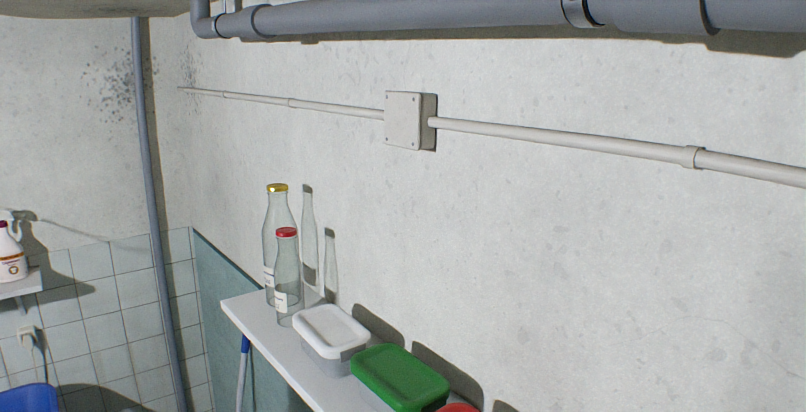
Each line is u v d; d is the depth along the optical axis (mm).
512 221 661
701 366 491
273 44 1141
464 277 756
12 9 1301
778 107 397
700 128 457
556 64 570
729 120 434
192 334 2107
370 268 969
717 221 459
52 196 1644
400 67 792
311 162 1090
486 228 701
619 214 540
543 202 616
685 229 486
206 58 1535
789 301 414
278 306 1005
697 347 492
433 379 749
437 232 788
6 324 1616
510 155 645
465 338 778
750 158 415
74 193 1694
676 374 515
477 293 739
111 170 1764
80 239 1741
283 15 772
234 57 1346
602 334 582
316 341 841
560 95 572
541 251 632
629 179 524
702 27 321
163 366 2053
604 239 559
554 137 566
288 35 1076
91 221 1755
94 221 1762
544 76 585
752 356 447
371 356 806
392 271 909
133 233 1866
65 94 1598
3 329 1613
